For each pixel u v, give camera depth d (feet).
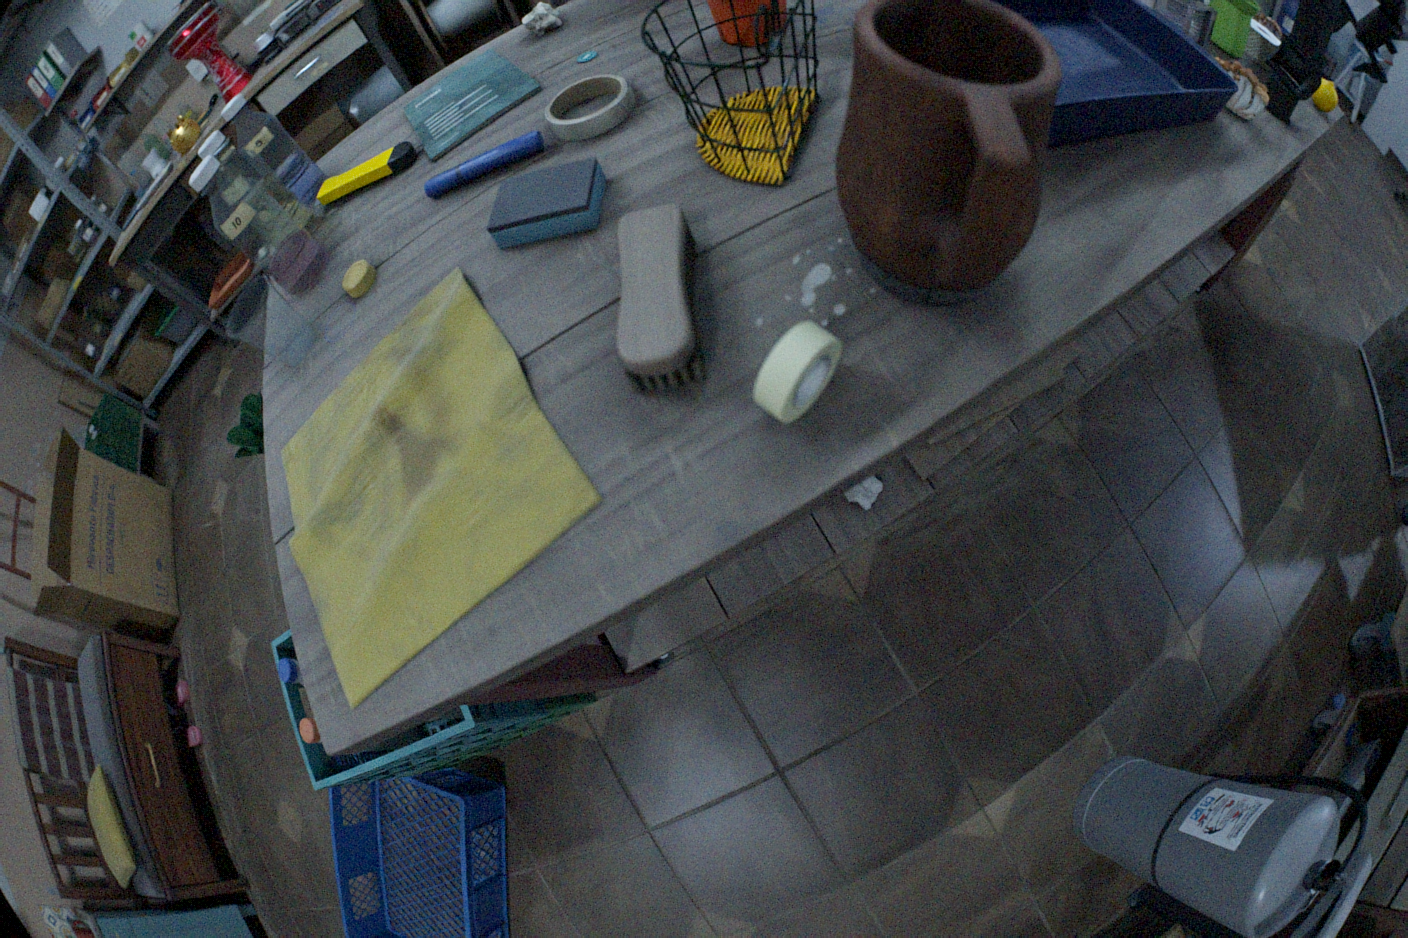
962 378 1.065
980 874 2.535
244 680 3.817
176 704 3.777
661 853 2.938
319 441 1.306
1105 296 1.069
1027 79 0.713
